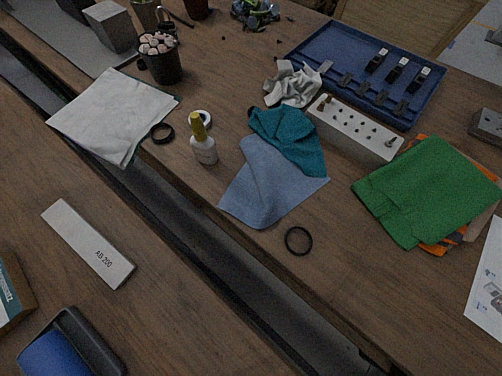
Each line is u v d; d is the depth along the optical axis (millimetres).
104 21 458
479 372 259
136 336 269
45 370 217
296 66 495
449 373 258
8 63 1868
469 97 487
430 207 334
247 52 550
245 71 514
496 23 2350
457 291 300
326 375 934
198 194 363
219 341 268
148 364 256
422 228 323
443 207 330
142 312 281
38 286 293
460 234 314
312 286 299
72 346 254
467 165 351
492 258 321
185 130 425
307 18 633
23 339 265
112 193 359
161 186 1343
